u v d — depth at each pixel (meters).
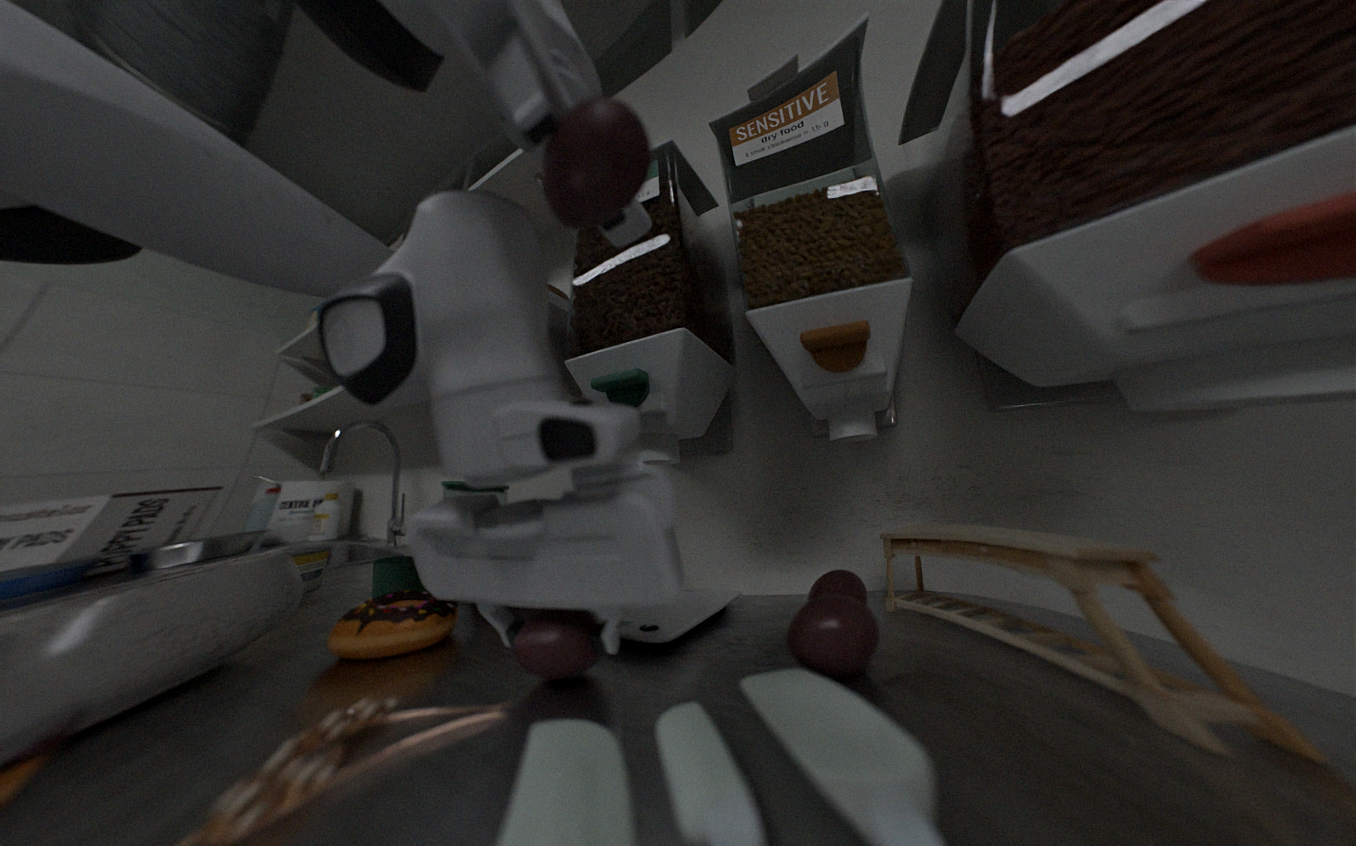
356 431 1.447
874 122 0.547
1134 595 0.350
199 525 1.072
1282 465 0.341
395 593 0.334
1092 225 0.258
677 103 0.794
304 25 1.138
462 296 0.194
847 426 0.374
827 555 0.484
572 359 0.498
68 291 1.298
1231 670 0.249
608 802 0.135
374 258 0.330
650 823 0.137
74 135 0.254
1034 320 0.291
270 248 0.289
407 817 0.154
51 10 1.282
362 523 1.262
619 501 0.221
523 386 0.211
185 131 0.272
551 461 0.204
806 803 0.145
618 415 0.215
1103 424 0.370
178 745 0.241
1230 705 0.244
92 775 0.243
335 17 0.249
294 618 0.398
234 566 0.311
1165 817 0.180
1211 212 0.247
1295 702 0.295
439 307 0.195
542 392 0.221
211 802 0.194
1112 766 0.195
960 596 0.381
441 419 0.205
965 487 0.409
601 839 0.125
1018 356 0.332
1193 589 0.343
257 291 1.513
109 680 0.275
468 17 0.160
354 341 0.206
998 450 0.399
